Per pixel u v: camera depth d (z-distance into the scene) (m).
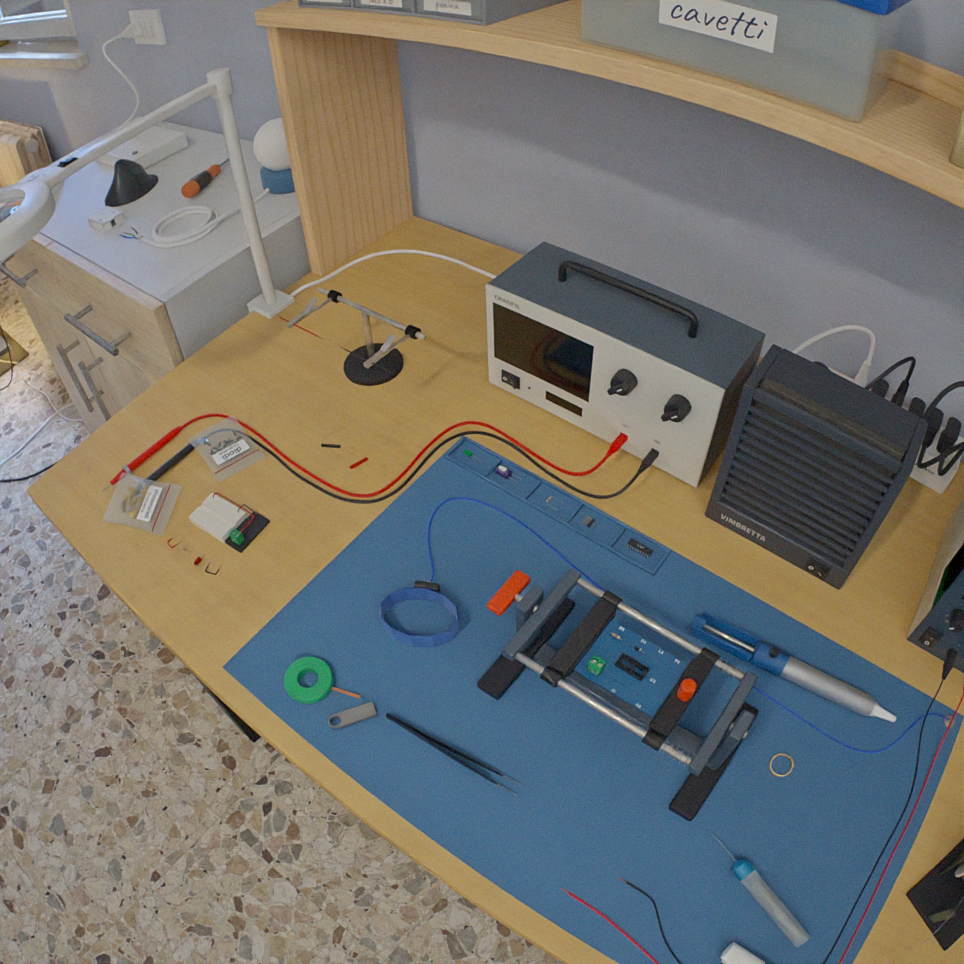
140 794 1.233
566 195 0.876
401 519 0.694
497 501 0.704
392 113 0.898
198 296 0.903
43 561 1.585
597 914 0.462
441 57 0.834
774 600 0.624
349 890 1.129
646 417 0.684
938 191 0.396
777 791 0.511
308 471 0.735
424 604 0.636
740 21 0.421
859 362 0.758
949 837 0.465
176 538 0.691
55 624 1.474
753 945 0.434
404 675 0.593
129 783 1.246
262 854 1.168
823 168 0.637
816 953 0.423
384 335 0.870
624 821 0.507
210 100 1.179
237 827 1.200
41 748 1.282
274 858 1.164
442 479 0.723
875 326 0.715
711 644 0.599
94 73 1.359
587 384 0.705
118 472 0.749
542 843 0.500
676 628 0.610
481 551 0.669
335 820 1.213
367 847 1.181
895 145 0.405
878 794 0.498
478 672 0.593
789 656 0.568
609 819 0.509
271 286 0.894
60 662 1.413
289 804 1.232
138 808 1.214
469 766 0.534
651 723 0.484
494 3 0.543
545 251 0.738
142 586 0.656
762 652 0.571
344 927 1.085
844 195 0.641
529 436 0.758
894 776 0.506
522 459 0.739
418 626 0.622
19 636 1.452
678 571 0.646
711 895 0.464
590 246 0.909
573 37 0.527
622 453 0.740
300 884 1.134
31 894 1.078
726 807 0.507
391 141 0.926
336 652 0.608
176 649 0.613
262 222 0.970
